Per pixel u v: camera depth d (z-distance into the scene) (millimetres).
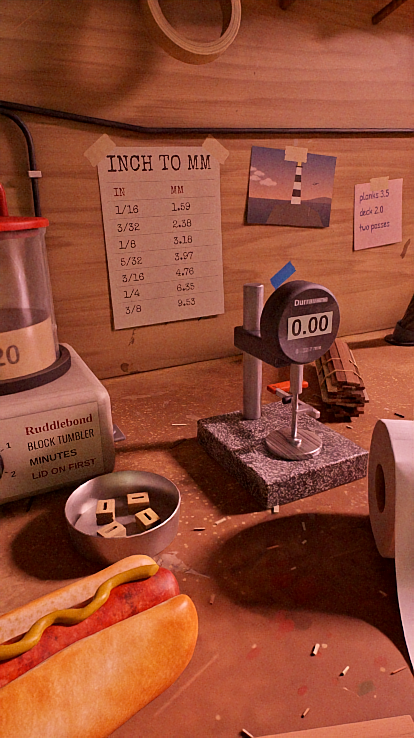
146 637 189
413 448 262
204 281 587
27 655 181
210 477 371
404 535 251
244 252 602
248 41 527
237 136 553
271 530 311
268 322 319
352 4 566
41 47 447
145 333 576
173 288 572
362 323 723
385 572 275
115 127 489
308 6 544
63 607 207
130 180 516
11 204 474
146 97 499
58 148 477
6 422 312
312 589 263
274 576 274
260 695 209
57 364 358
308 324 324
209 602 258
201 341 613
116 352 567
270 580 271
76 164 489
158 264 556
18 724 159
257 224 598
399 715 200
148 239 543
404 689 211
